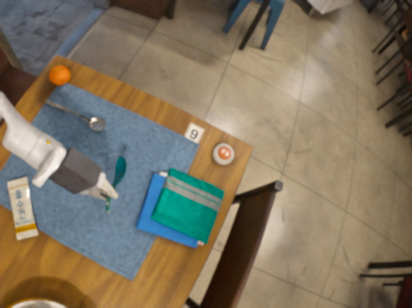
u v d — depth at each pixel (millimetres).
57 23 1756
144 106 735
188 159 684
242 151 697
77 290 586
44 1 1843
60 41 1698
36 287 585
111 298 582
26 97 744
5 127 714
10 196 639
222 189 665
